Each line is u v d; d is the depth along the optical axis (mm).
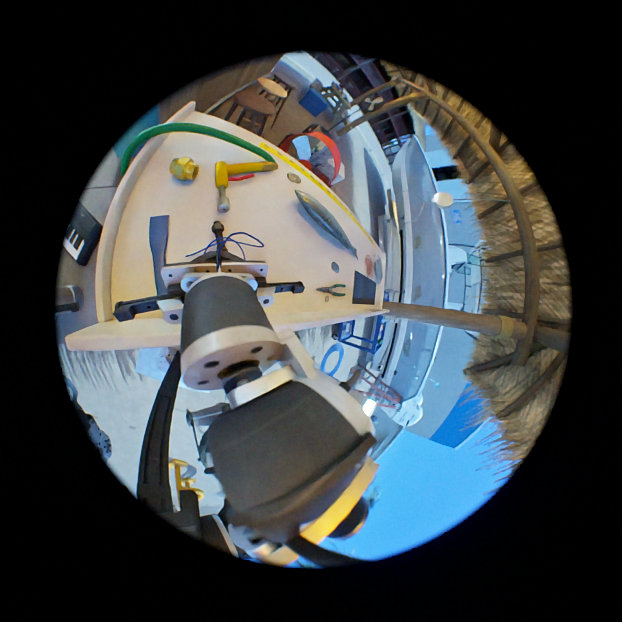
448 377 7890
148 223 74
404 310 997
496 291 545
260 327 50
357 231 592
